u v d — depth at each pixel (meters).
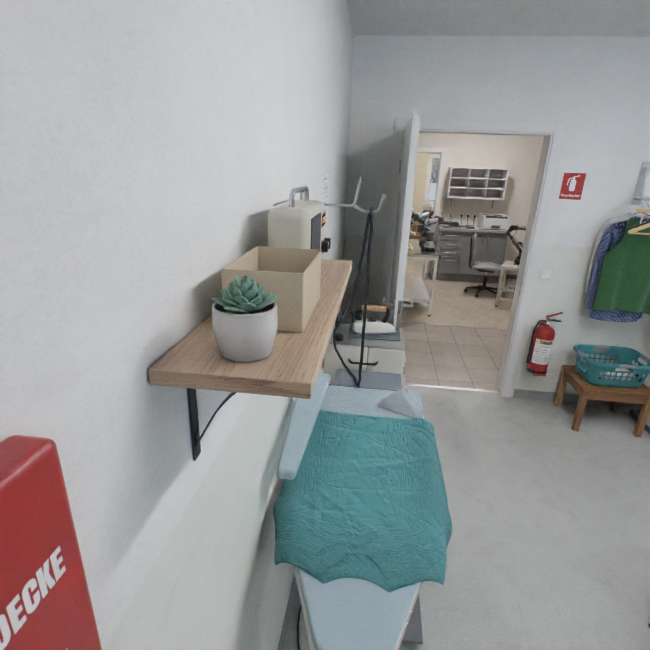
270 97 0.982
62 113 0.357
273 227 0.835
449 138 7.115
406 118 3.071
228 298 0.540
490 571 2.092
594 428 3.299
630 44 2.772
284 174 1.179
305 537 1.083
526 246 3.337
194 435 0.675
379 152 3.169
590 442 3.125
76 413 0.402
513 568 2.112
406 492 1.259
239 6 0.745
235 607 1.006
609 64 2.821
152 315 0.528
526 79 2.904
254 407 1.044
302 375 0.517
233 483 0.917
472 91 2.966
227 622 0.950
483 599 1.954
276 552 1.101
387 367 2.152
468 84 2.954
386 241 3.372
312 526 1.122
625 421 3.408
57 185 0.358
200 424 0.708
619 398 3.132
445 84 2.971
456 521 2.382
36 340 0.348
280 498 1.230
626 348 3.356
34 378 0.348
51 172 0.350
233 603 0.987
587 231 3.186
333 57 1.994
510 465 2.851
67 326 0.382
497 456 2.936
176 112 0.550
